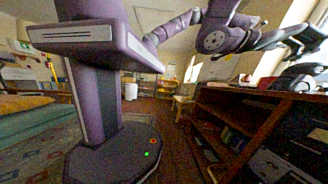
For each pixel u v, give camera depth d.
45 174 0.504
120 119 0.672
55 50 0.220
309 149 0.190
